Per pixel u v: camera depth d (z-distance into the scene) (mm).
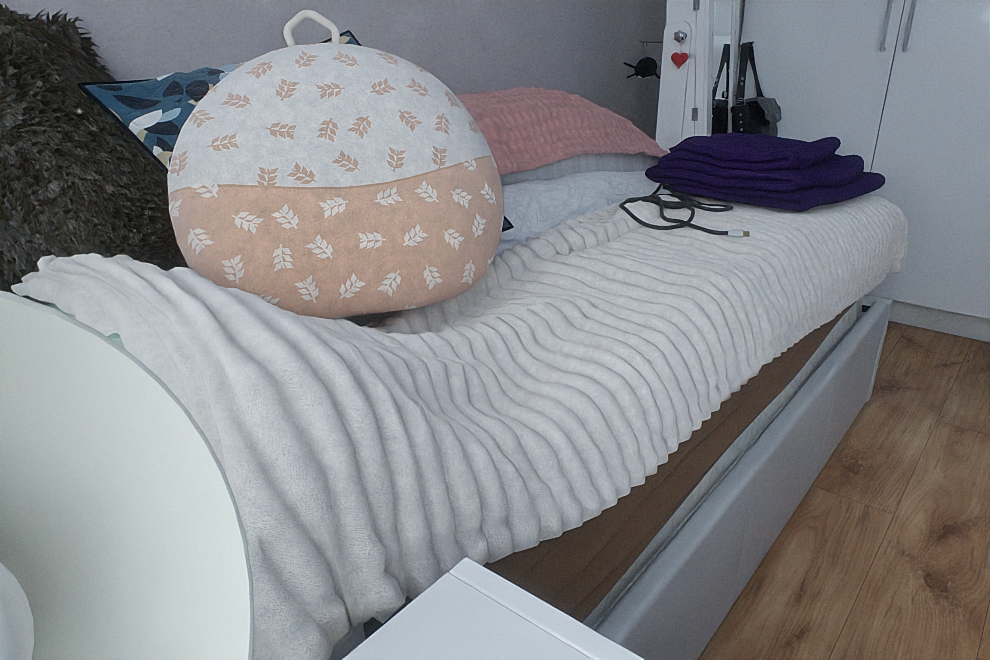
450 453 604
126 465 167
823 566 1409
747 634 1256
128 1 1210
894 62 2223
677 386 889
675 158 1584
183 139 838
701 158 1532
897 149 2294
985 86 2099
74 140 987
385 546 536
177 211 838
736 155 1482
